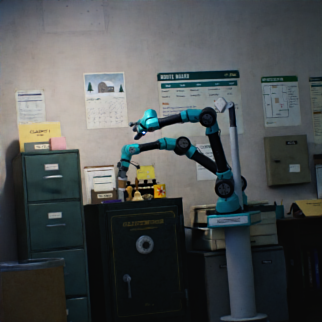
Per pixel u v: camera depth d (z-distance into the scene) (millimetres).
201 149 6573
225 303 5916
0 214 6139
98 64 6404
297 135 6701
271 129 6742
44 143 5937
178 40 6585
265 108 6738
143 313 5710
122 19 6477
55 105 6297
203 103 6601
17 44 6253
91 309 6176
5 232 6140
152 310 5728
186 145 5883
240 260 5596
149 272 5740
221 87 6651
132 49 6482
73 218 5592
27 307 4747
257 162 6692
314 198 6601
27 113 6234
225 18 6700
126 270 5699
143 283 5724
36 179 5545
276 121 6755
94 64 6396
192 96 6582
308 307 6720
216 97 6634
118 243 5696
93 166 6264
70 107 6326
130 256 5712
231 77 6679
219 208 5494
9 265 4765
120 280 5684
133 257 5717
